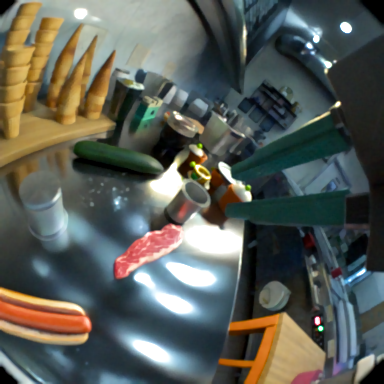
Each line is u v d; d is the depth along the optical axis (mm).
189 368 109
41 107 220
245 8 566
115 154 260
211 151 637
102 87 259
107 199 229
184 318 166
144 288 171
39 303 68
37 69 134
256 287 1281
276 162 85
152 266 200
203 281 227
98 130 311
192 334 152
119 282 158
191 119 908
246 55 1647
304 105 2254
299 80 2041
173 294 186
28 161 164
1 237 84
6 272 69
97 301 126
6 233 92
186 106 1169
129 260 178
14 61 53
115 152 261
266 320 240
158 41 498
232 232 364
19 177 140
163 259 218
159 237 229
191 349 134
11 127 123
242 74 1145
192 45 701
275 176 2719
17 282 74
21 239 106
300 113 2370
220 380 545
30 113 189
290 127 2594
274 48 1884
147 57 544
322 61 1275
